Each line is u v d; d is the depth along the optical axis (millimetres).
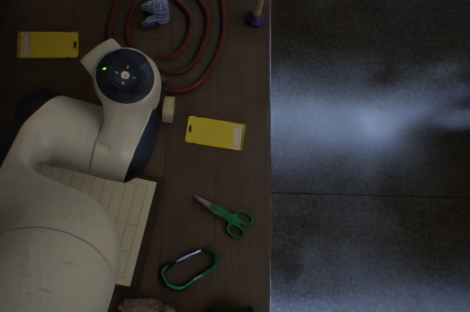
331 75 1913
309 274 1726
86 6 908
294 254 1735
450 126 1935
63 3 903
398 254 1788
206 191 861
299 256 1736
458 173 1894
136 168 547
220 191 864
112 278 342
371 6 2009
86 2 909
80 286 296
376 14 2004
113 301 799
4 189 369
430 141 1908
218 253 839
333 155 1839
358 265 1758
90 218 350
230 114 899
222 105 901
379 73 1945
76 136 517
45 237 309
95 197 820
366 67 1943
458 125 1941
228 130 888
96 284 312
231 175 873
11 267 281
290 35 1928
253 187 874
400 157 1876
